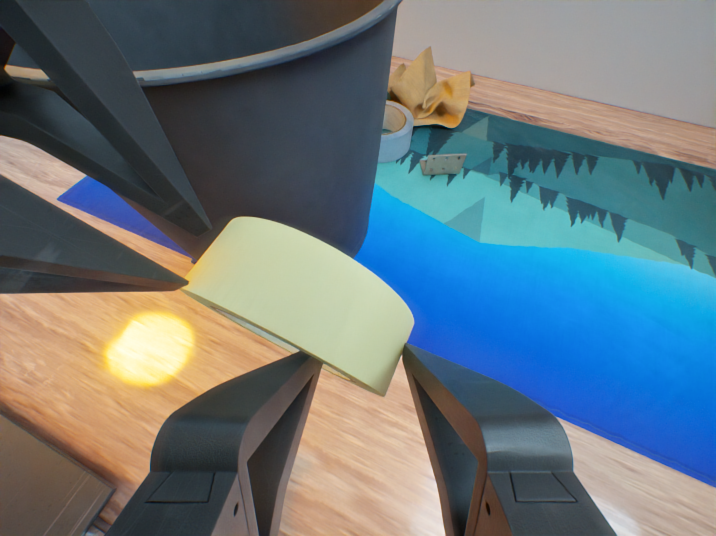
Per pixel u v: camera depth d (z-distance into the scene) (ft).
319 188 0.723
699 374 1.042
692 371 1.047
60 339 1.082
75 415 0.956
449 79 1.689
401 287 1.204
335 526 0.822
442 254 1.290
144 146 0.301
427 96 1.731
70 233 0.228
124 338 1.086
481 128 1.753
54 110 0.306
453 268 1.254
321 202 0.772
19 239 0.198
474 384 0.283
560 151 1.654
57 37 0.233
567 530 0.171
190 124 0.472
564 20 1.670
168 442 0.205
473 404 0.241
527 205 1.443
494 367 1.046
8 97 0.292
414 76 1.645
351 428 0.946
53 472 0.808
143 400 0.981
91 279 0.277
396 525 0.825
